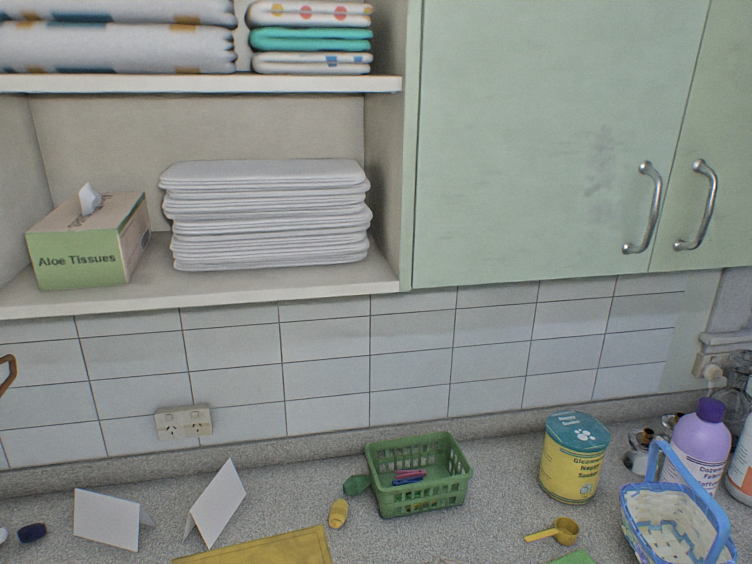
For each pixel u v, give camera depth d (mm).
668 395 1421
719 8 707
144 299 715
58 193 930
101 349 1075
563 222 791
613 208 797
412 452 1224
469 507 1146
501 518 1119
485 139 717
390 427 1285
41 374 1071
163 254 873
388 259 842
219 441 1217
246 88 647
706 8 704
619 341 1326
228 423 1202
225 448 1215
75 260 725
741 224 854
